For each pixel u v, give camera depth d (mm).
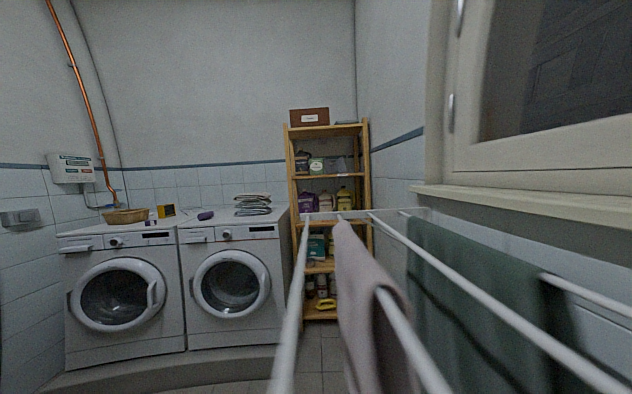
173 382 1119
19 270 1185
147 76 1589
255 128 1601
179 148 1638
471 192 432
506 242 409
